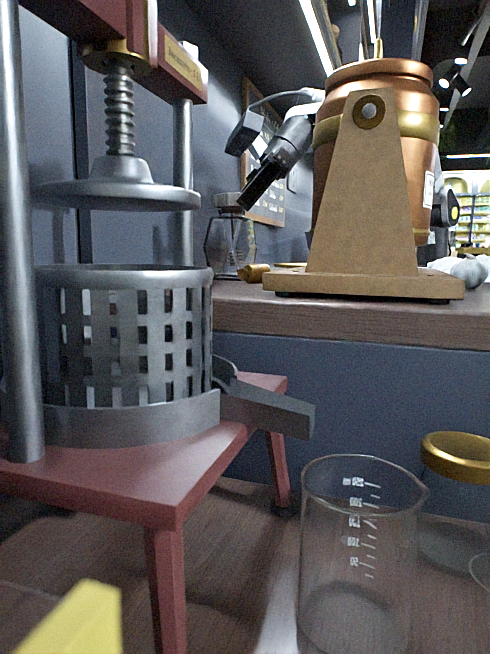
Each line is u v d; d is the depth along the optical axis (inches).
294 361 17.59
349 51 48.11
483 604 11.78
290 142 28.30
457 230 476.22
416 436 16.61
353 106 18.18
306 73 36.34
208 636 10.66
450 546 14.09
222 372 13.53
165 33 11.54
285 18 27.79
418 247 41.81
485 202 465.00
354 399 17.10
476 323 15.41
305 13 26.53
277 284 18.94
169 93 13.41
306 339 17.33
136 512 7.57
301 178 60.97
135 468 8.51
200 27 28.28
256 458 18.74
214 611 11.40
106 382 9.80
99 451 9.20
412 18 126.60
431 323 15.85
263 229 44.98
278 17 27.68
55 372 10.01
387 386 16.65
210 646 10.39
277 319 17.54
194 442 9.71
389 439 16.93
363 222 18.75
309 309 17.10
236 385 11.80
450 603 11.80
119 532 14.49
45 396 10.60
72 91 18.83
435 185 38.77
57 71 17.03
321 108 21.38
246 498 16.60
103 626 2.58
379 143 18.10
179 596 7.89
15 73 7.63
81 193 9.45
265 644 10.47
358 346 16.75
